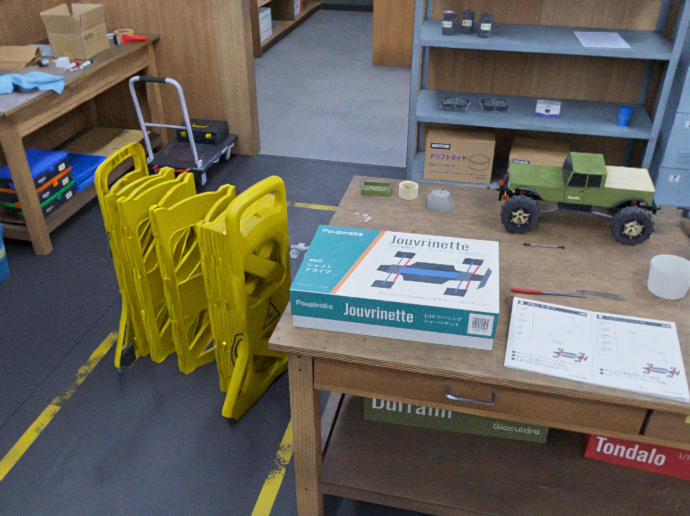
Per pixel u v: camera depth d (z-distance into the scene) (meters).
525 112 3.329
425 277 1.461
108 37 3.771
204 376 2.411
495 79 3.546
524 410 1.411
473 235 1.830
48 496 1.963
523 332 1.452
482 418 1.804
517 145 3.471
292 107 4.939
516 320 1.488
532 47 2.995
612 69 3.382
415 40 3.094
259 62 5.993
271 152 4.202
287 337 1.447
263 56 6.168
